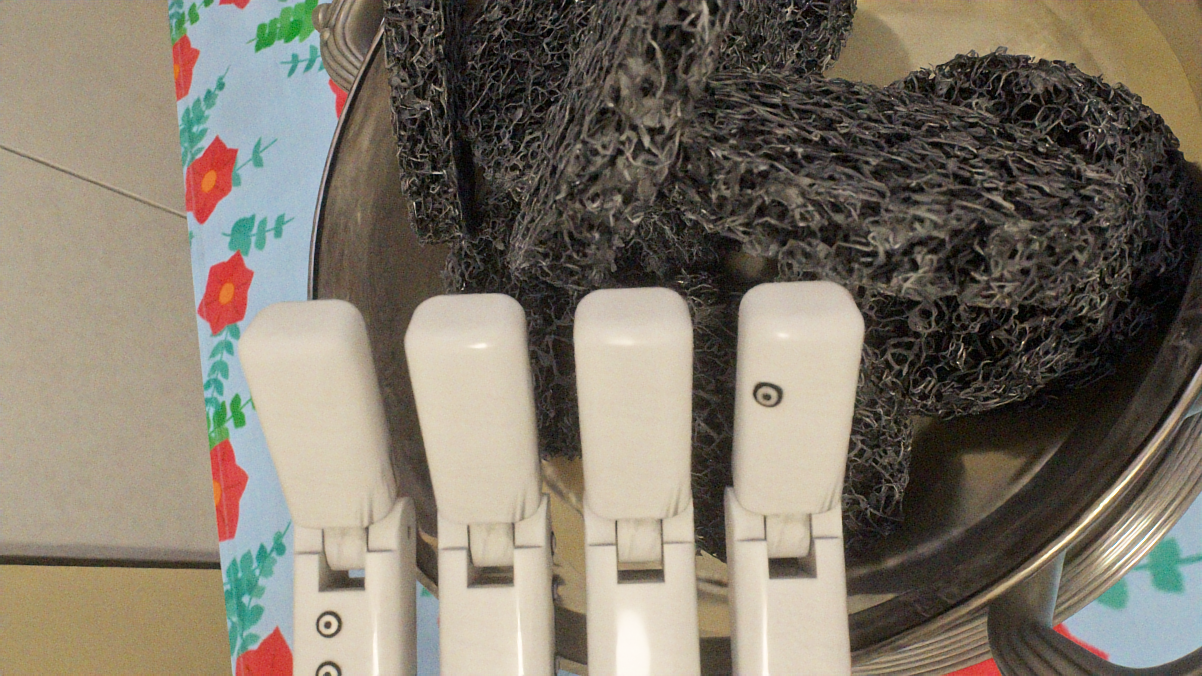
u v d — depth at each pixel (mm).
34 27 673
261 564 317
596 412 103
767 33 184
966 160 145
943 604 136
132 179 685
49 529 500
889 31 227
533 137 202
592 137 116
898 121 151
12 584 454
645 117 113
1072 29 202
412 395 239
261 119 388
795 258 119
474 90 206
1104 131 150
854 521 181
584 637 172
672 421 104
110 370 586
